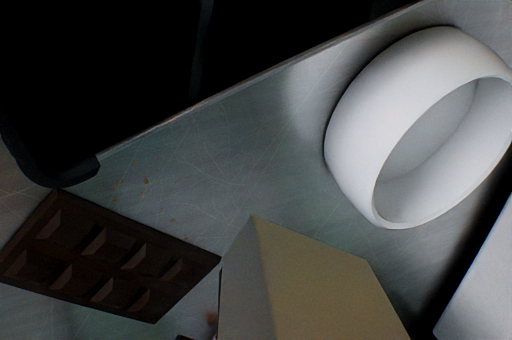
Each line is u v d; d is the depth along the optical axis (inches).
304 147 14.47
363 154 13.35
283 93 12.99
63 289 13.10
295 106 13.42
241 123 12.96
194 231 14.51
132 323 15.72
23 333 13.88
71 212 12.00
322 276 2.47
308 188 15.58
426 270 22.61
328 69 13.17
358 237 18.42
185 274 14.88
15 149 8.79
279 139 13.86
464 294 23.63
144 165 12.39
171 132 12.18
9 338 13.75
